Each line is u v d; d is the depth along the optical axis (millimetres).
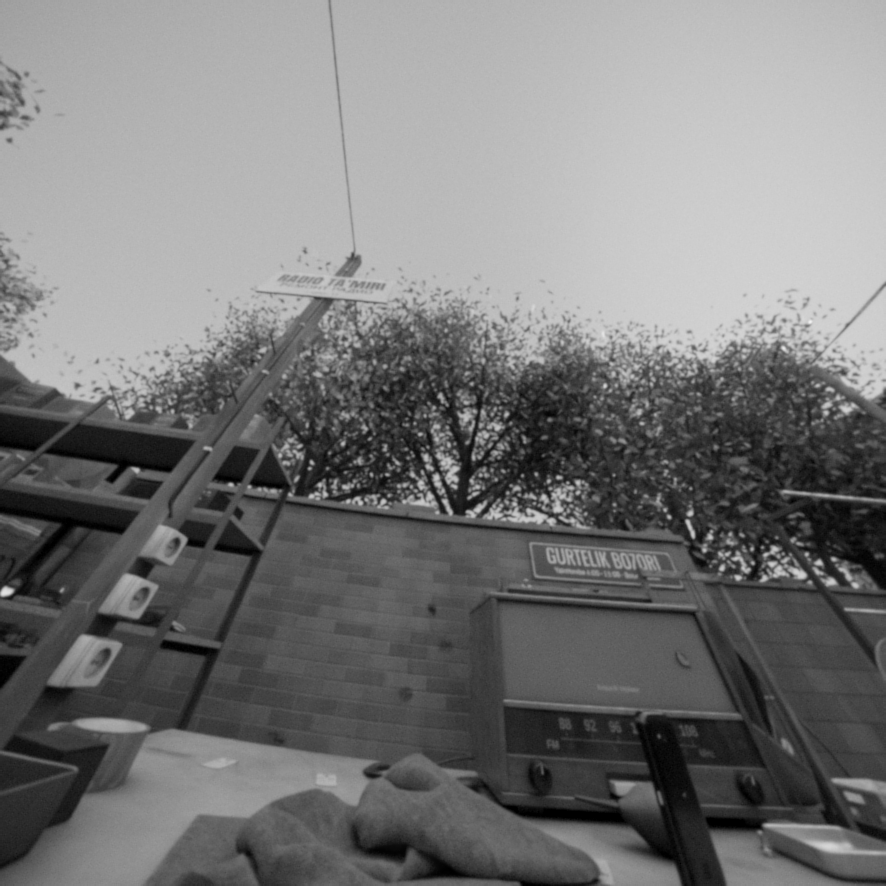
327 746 1458
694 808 262
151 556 498
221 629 981
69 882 179
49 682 366
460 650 1818
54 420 1167
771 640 2835
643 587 1962
